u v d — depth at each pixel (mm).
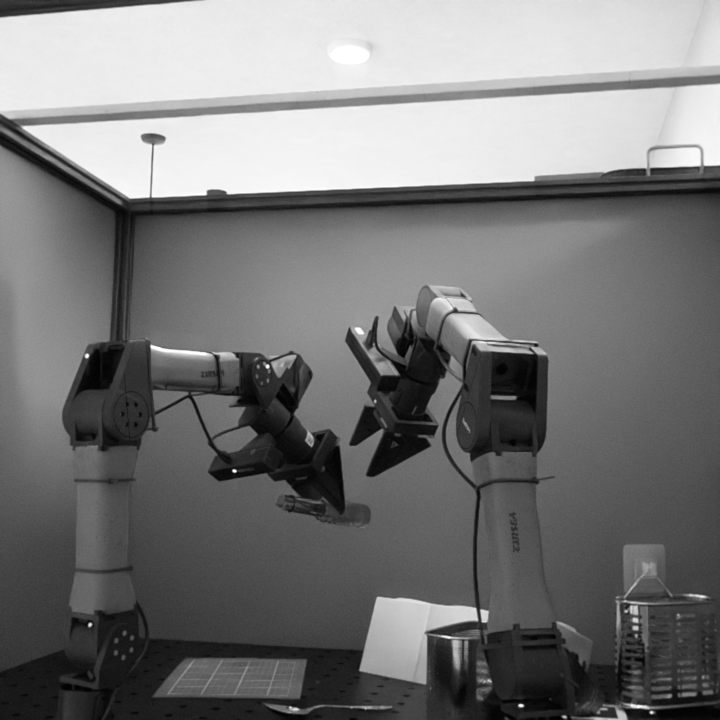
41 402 1716
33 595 1686
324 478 1408
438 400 1858
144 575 1936
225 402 1946
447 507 1829
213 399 1952
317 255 1945
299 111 4172
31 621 1679
